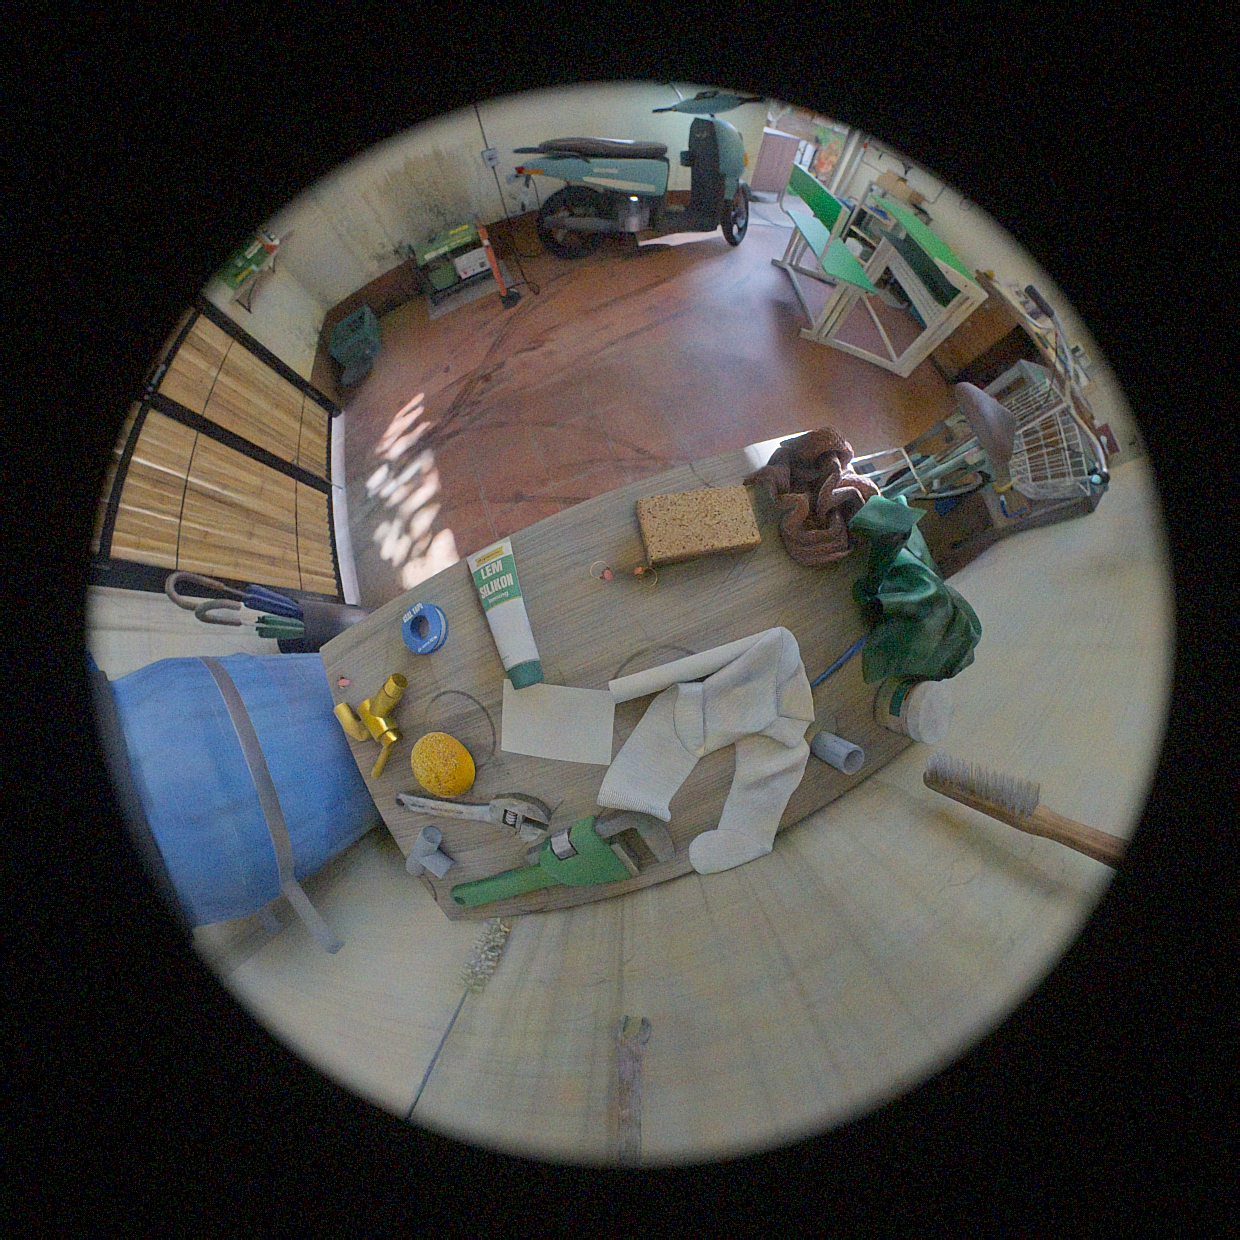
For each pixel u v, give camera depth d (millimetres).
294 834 241
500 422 1146
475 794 276
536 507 1125
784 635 256
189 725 146
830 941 139
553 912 285
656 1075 78
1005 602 419
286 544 764
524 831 261
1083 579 243
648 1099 61
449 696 281
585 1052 103
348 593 1111
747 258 1225
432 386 1161
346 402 1166
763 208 1296
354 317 1017
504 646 251
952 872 125
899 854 176
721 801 277
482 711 280
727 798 275
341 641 283
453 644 283
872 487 249
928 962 78
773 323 1184
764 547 288
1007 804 113
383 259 819
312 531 923
